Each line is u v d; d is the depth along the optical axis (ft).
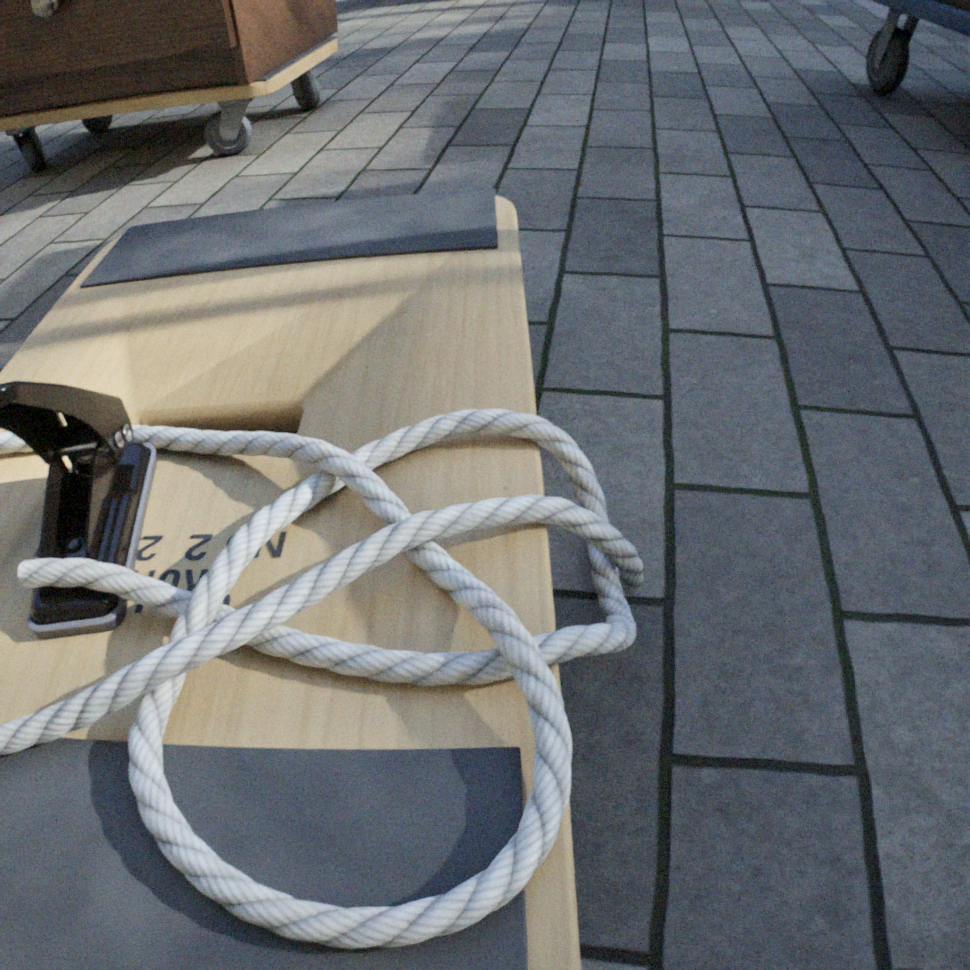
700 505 1.586
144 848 0.710
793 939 0.933
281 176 3.309
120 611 0.943
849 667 1.259
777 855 1.028
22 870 0.688
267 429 1.344
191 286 1.669
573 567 1.484
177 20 2.972
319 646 0.866
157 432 1.201
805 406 1.813
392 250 1.692
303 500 1.054
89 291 1.714
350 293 1.572
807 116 3.656
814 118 3.629
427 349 1.386
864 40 5.308
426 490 1.106
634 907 0.994
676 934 0.959
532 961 0.626
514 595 0.952
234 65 3.154
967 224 2.607
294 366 1.377
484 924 0.647
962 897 0.942
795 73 4.399
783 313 2.145
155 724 0.789
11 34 3.094
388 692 0.858
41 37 3.090
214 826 0.730
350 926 0.617
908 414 1.767
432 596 0.960
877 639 1.296
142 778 0.732
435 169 3.199
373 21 6.647
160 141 4.051
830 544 1.476
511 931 0.640
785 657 1.289
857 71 4.475
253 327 1.498
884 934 0.920
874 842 1.022
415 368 1.343
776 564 1.450
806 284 2.272
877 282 2.271
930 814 1.041
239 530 0.971
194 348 1.458
